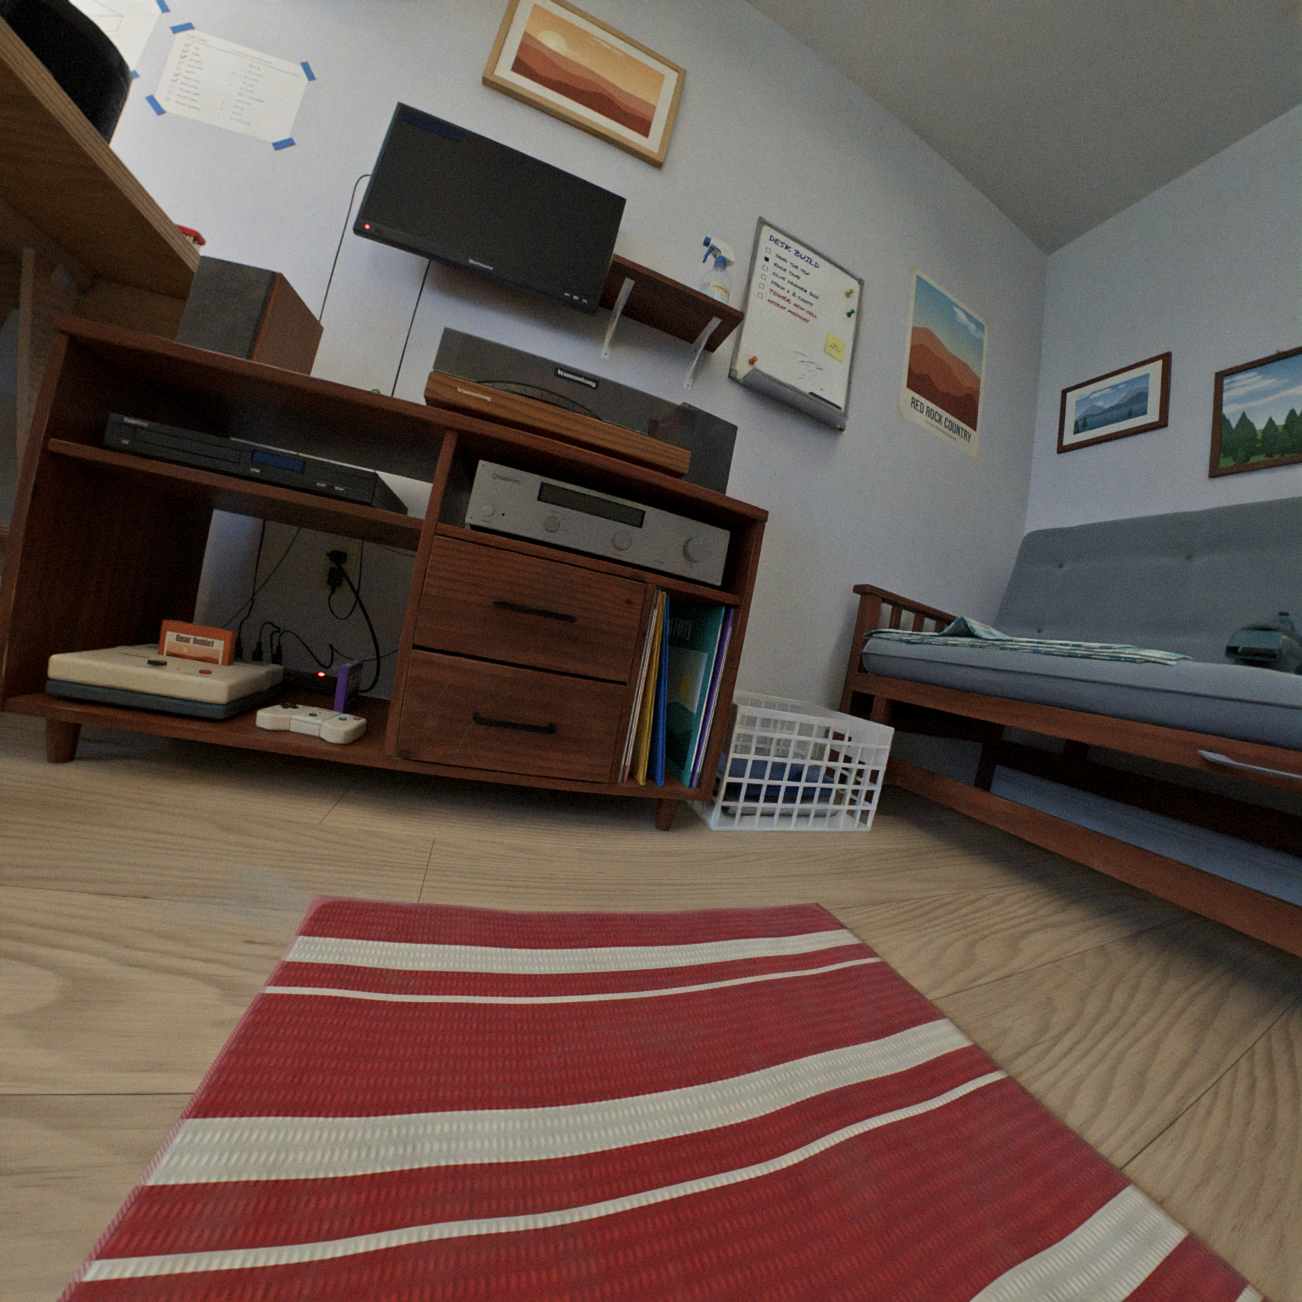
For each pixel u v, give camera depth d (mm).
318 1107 213
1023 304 1610
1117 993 456
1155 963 530
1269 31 830
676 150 1066
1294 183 950
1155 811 1061
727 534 761
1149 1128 282
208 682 527
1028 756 1426
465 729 621
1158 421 1243
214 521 806
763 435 1223
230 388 530
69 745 477
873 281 1325
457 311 932
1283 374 969
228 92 716
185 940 299
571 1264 174
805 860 751
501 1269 167
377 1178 190
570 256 925
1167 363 1225
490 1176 205
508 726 606
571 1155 225
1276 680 467
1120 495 1352
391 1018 287
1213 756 496
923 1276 185
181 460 489
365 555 919
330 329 846
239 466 515
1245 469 1035
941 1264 191
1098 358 1449
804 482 1280
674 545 731
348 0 767
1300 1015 435
